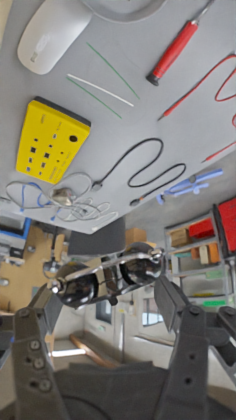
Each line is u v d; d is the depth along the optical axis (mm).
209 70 137
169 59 126
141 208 1981
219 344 54
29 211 542
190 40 108
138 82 170
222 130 221
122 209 512
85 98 194
